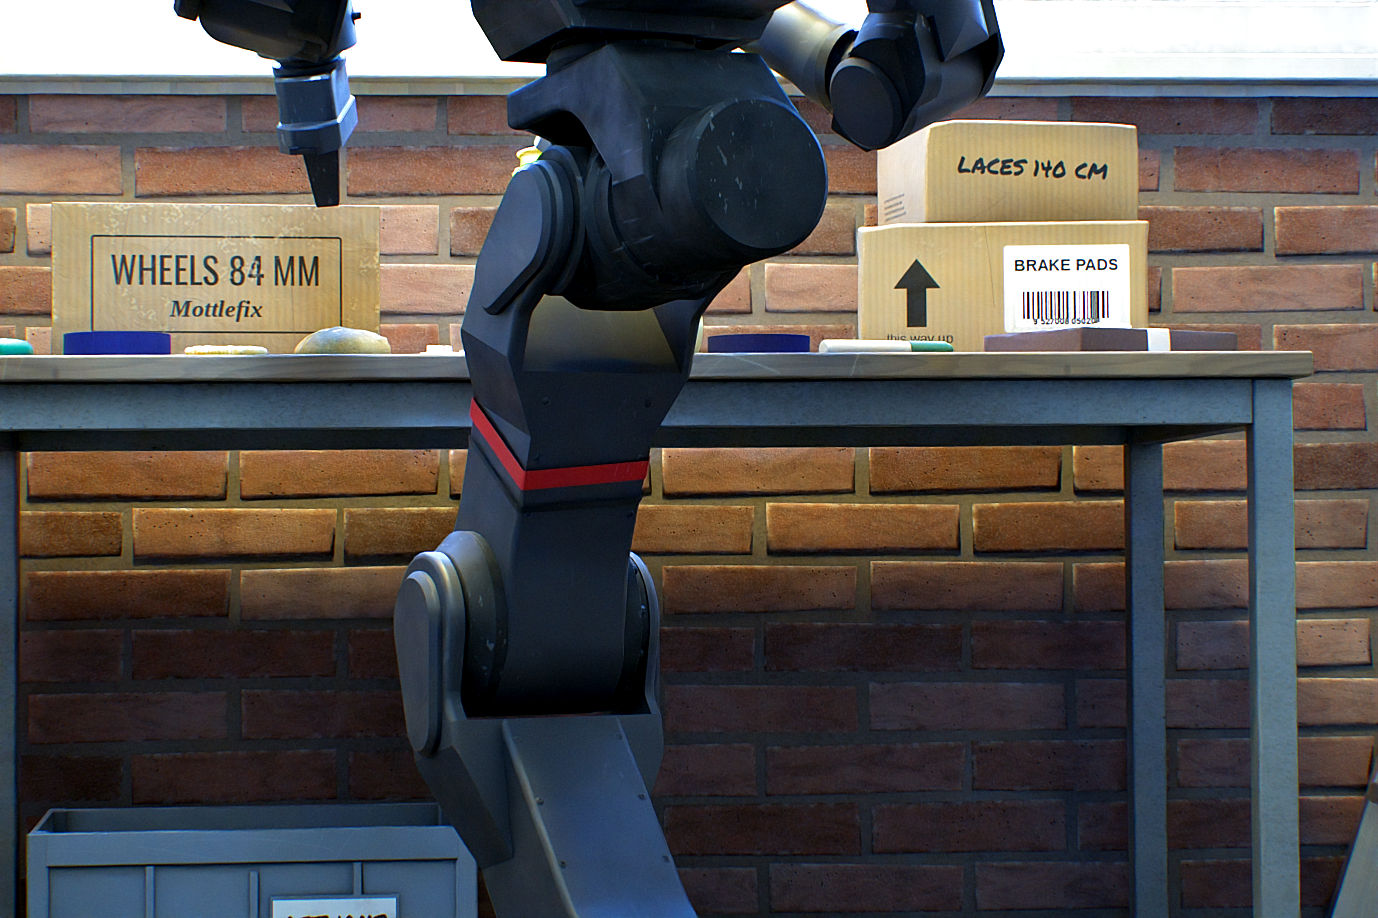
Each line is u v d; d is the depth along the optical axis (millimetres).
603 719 2650
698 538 3577
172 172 3551
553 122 2585
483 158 3577
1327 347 3637
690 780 3564
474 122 3577
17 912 3407
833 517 3588
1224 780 3608
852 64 2731
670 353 2621
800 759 3574
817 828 3572
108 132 3550
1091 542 3608
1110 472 3612
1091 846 3594
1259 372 2957
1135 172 3306
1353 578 3628
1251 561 2983
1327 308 3640
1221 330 3630
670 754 3564
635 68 2414
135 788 3520
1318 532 3628
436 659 2610
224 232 3114
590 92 2453
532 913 2555
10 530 3413
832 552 3589
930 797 3586
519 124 2566
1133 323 3231
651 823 2589
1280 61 3608
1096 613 3608
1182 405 2968
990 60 2775
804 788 3573
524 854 2570
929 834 3581
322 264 3129
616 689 2670
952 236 3243
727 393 2939
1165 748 3493
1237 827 3607
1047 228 3238
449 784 2624
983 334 3237
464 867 3055
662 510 3576
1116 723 3601
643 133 2377
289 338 3121
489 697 2623
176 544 3534
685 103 2395
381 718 3543
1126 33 3664
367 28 3602
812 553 3587
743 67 2464
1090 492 3613
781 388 2942
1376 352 3641
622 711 2719
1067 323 3234
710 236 2344
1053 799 3595
